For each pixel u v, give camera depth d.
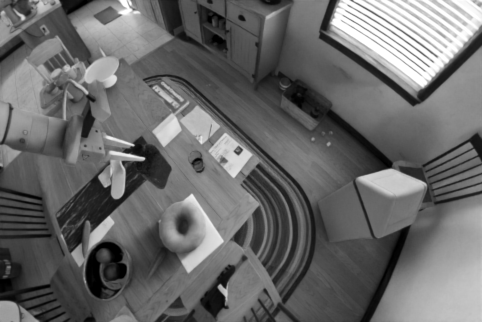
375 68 1.356
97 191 0.891
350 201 1.173
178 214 0.788
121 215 0.853
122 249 0.706
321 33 1.530
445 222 1.125
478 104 0.901
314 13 1.493
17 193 0.950
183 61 2.439
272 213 1.617
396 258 1.383
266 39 1.668
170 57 2.475
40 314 0.717
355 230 1.139
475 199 0.960
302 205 1.653
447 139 1.203
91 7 3.300
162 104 1.147
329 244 1.514
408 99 1.303
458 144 1.144
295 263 1.443
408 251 1.318
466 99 0.954
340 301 1.316
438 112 1.165
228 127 1.985
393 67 1.330
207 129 1.425
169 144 1.026
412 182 0.908
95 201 0.868
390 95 1.420
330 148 1.924
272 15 1.451
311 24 1.583
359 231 1.098
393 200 0.833
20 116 0.223
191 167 0.971
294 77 2.161
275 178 1.757
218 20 2.169
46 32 1.710
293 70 2.105
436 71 1.076
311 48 1.748
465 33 0.807
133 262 0.762
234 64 2.148
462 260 0.816
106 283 0.713
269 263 1.441
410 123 1.407
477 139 0.935
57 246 1.389
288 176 1.770
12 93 2.212
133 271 0.746
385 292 1.247
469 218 0.932
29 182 1.626
